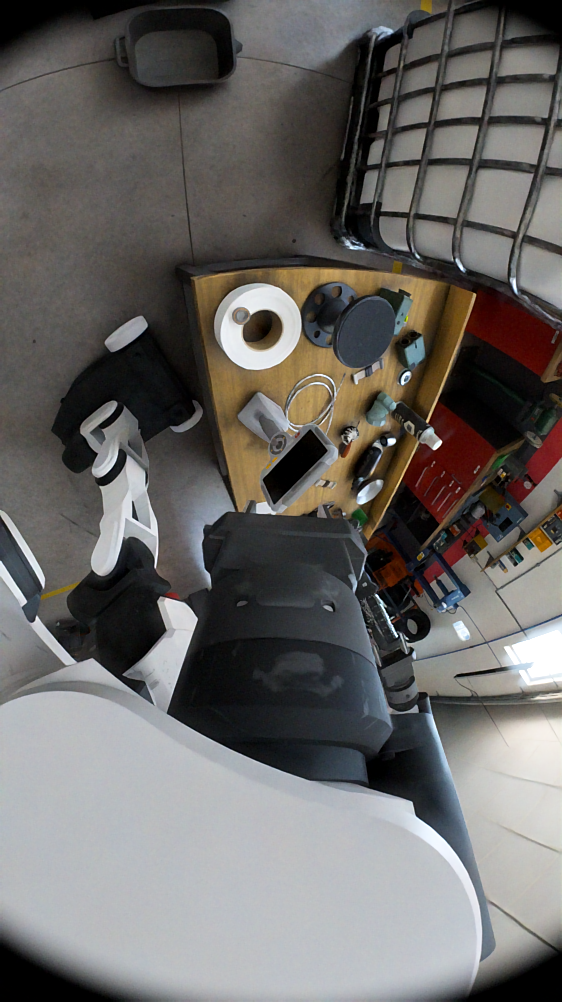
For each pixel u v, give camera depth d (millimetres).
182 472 1741
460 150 327
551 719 1742
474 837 937
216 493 2053
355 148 570
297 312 422
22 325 676
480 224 431
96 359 974
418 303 554
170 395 1125
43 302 670
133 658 371
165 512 1939
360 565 186
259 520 187
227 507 2244
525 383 1859
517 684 2614
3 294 542
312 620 90
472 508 2726
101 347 949
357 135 519
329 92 377
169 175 544
